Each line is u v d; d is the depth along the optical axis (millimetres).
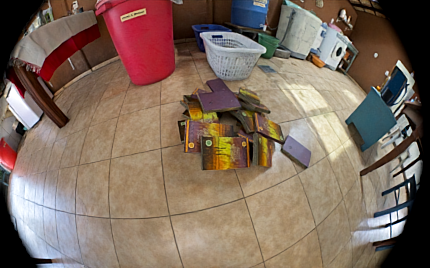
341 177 438
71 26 306
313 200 398
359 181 396
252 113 548
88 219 312
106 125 611
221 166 388
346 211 321
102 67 1206
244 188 452
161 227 361
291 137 564
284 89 832
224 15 1158
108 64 1230
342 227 277
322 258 218
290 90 833
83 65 1018
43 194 265
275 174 480
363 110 468
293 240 313
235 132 597
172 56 785
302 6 894
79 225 277
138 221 362
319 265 199
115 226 331
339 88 1086
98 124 616
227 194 441
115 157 504
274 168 495
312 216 357
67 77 965
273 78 911
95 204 363
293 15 873
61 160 447
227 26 1273
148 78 763
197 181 467
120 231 323
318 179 451
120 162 491
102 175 446
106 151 517
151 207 400
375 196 283
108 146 534
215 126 433
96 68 1180
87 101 768
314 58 1346
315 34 945
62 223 235
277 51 1172
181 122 515
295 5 856
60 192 333
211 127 428
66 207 301
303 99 785
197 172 487
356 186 384
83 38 542
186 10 1013
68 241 190
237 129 605
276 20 1225
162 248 314
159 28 518
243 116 504
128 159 503
